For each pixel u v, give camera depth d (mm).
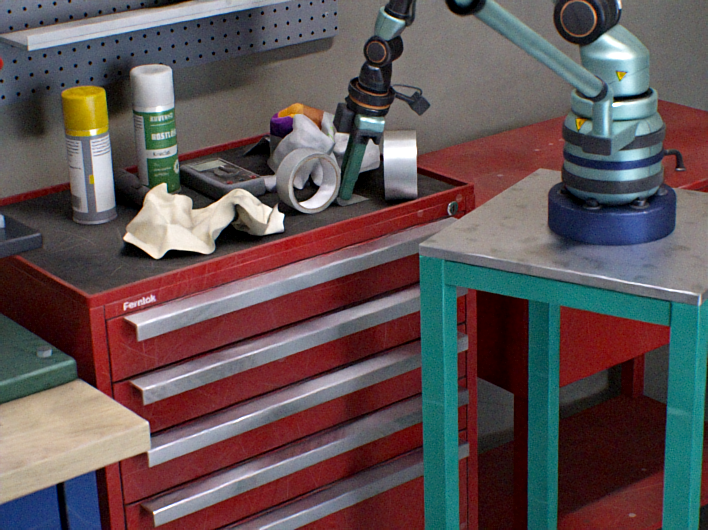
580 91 2031
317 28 2779
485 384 3318
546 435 2616
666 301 2038
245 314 2280
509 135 3073
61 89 2501
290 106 2598
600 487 3129
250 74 2746
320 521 2478
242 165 2658
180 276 2192
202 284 2219
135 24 2439
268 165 2585
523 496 2752
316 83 2840
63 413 1950
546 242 2198
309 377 2393
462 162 2924
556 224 2220
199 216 2355
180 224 2334
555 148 2985
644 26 3334
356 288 2398
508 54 3112
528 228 2252
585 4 2126
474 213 2318
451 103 3053
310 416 2408
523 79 3155
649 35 3350
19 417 1944
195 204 2479
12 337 2096
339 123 2362
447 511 2336
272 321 2314
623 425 3371
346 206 2446
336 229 2343
